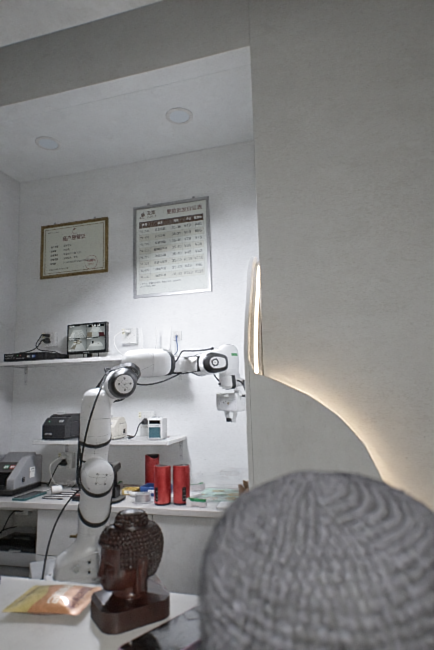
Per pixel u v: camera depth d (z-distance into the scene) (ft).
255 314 5.452
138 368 5.558
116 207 8.706
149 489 6.888
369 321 5.008
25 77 6.945
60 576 4.917
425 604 0.632
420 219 4.998
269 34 5.841
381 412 4.848
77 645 2.115
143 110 7.158
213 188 8.160
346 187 5.284
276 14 5.849
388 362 4.894
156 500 6.315
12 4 5.703
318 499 0.765
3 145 8.068
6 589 2.754
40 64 6.892
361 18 5.510
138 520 2.385
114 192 8.764
